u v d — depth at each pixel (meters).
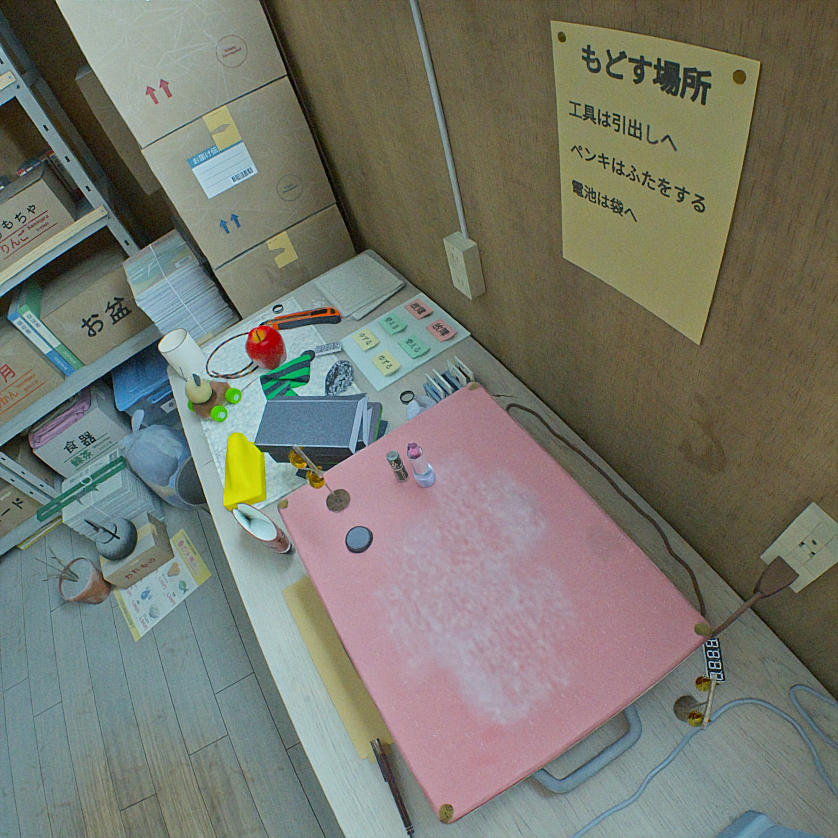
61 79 1.304
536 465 0.549
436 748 0.406
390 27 0.524
